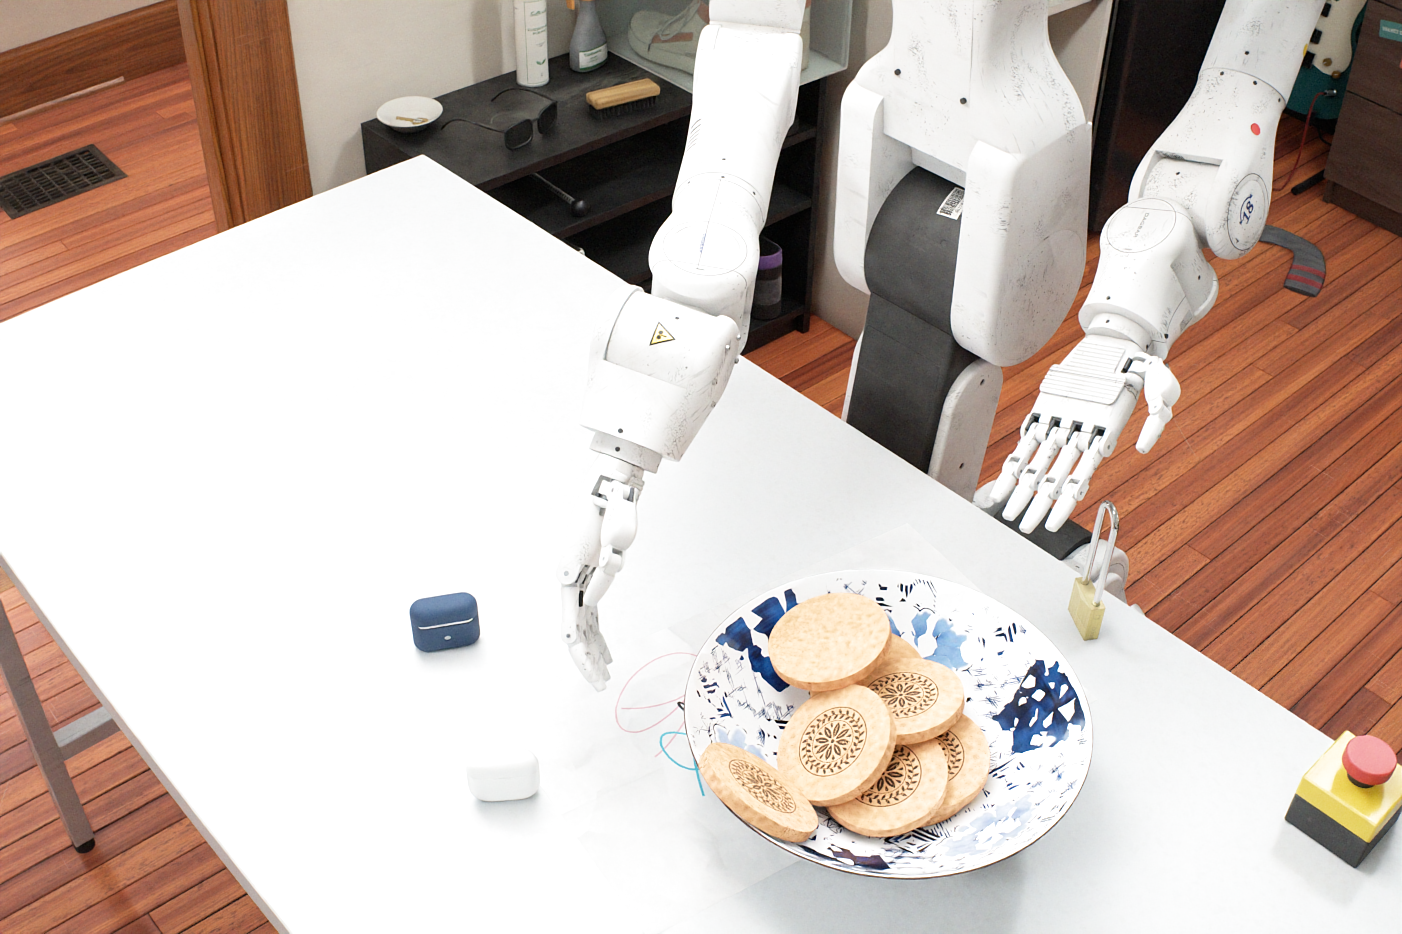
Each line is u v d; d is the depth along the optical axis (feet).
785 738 3.764
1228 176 3.993
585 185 8.541
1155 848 3.691
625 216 9.246
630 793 3.810
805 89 9.073
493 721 3.984
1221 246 4.048
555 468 4.786
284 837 3.675
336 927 3.480
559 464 4.802
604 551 3.556
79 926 6.471
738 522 4.606
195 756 3.862
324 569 4.414
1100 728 3.995
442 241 5.822
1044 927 3.514
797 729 3.760
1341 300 10.606
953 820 3.648
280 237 5.837
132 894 6.619
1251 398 9.657
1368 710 7.591
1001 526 4.612
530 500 4.667
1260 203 4.098
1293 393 9.726
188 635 4.195
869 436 5.137
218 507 4.614
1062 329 10.210
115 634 4.189
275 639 4.193
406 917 3.509
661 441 3.707
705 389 3.704
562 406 5.032
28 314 5.418
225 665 4.112
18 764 7.165
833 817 3.624
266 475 4.735
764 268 9.560
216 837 3.668
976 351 4.687
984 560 4.494
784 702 3.905
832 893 3.588
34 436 4.867
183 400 5.027
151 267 5.666
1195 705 4.058
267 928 6.516
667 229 3.895
